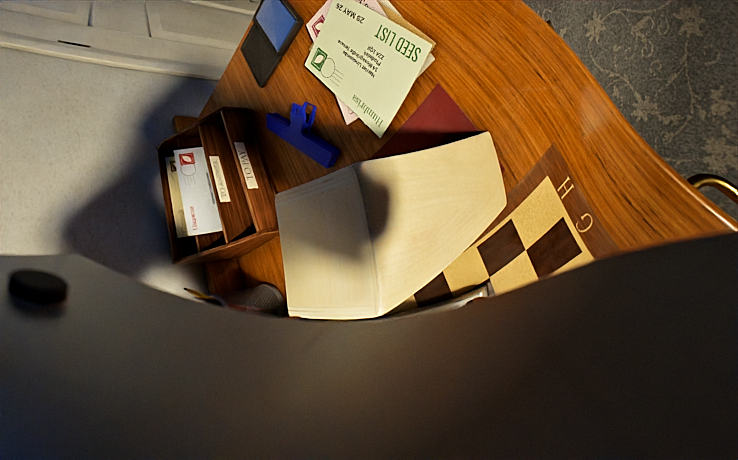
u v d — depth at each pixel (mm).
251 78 577
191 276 429
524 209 104
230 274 429
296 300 114
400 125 276
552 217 67
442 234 101
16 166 514
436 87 246
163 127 720
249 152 484
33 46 786
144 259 439
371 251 92
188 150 552
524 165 126
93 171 564
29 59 762
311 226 129
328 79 383
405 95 270
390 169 122
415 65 267
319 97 406
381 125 289
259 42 573
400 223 102
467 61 220
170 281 413
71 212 476
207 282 424
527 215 97
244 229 407
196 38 1113
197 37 1119
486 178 138
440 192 120
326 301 98
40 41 814
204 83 905
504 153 153
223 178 478
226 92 652
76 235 442
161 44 1008
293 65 474
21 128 589
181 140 576
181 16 1207
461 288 118
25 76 710
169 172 555
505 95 171
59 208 475
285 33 489
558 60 121
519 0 174
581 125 76
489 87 190
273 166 456
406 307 161
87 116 677
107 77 804
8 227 410
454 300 110
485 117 186
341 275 99
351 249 102
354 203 111
